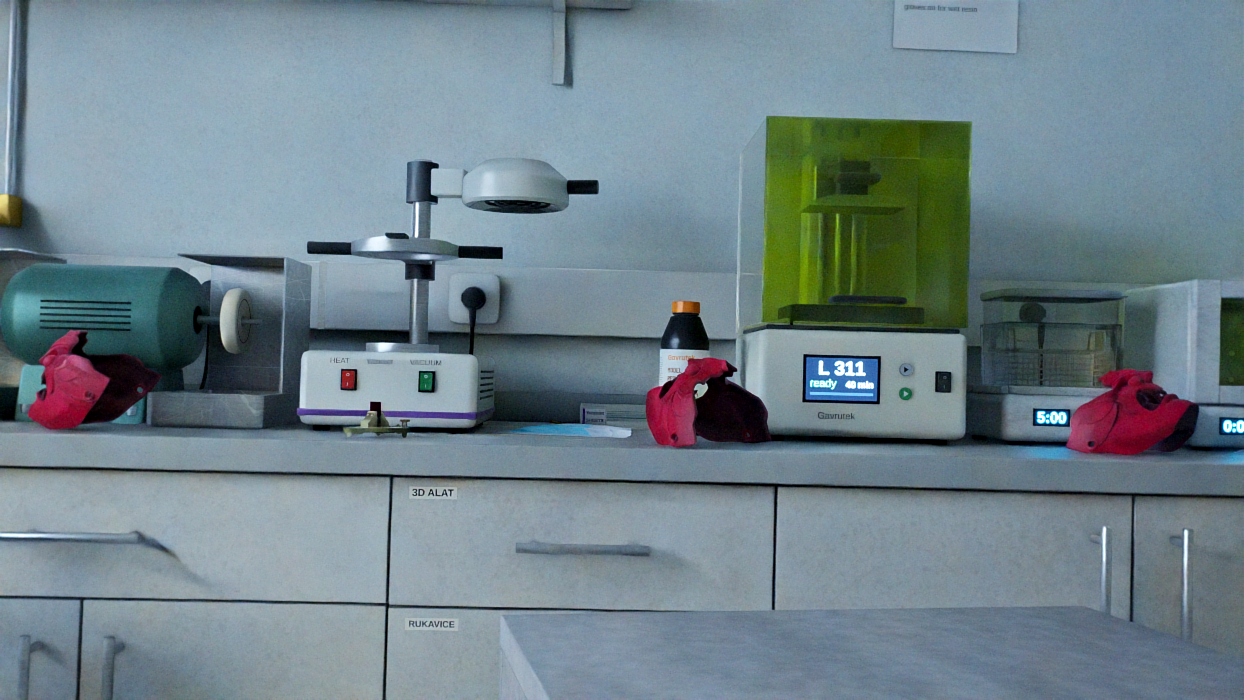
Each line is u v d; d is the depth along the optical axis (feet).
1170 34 6.607
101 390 4.543
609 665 2.996
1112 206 6.582
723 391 4.890
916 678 2.951
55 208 6.471
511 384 6.500
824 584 4.537
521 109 6.530
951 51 6.582
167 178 6.486
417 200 5.802
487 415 5.603
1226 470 4.508
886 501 4.547
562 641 3.247
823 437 5.602
